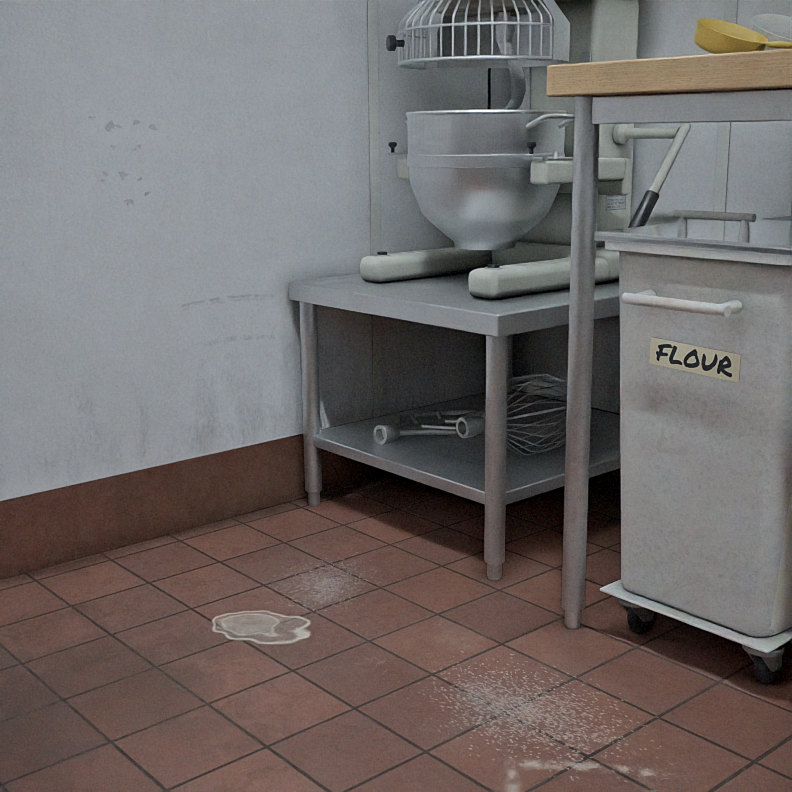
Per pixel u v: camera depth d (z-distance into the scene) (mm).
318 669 1688
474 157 2070
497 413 1938
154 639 1794
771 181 2209
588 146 1630
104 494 2150
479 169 2076
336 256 2430
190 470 2271
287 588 1991
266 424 2382
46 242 1990
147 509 2219
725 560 1595
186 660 1721
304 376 2360
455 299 2052
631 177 2362
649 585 1711
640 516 1699
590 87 1564
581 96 1618
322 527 2298
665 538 1670
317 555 2145
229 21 2158
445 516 2357
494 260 2456
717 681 1640
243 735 1505
